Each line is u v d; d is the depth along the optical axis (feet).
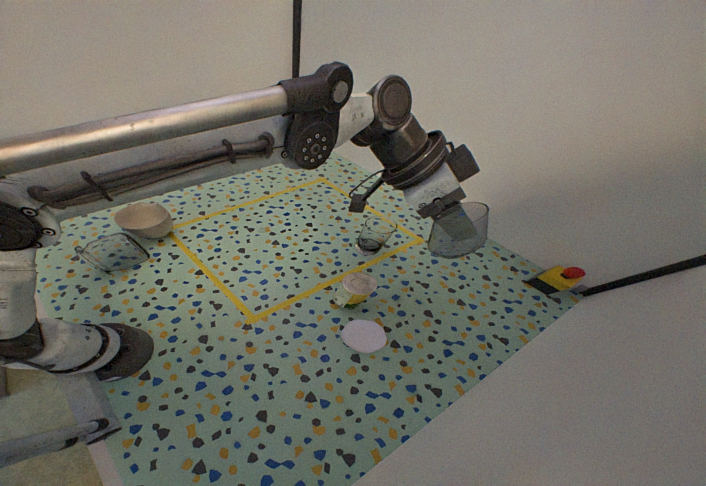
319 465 1.249
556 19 1.210
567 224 1.710
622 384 0.869
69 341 1.034
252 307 1.732
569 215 1.670
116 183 0.511
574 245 1.759
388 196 2.481
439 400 1.439
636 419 0.717
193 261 1.938
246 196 2.402
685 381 0.746
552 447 0.783
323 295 1.808
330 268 1.948
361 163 2.709
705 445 0.565
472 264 2.024
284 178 2.587
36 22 1.529
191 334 1.607
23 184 0.453
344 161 2.807
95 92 1.932
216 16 1.905
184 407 1.371
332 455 1.274
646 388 0.799
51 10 1.519
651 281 1.507
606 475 0.620
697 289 1.163
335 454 1.276
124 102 2.073
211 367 1.496
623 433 0.699
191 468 1.224
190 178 0.573
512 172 1.748
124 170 0.482
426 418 1.384
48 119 1.931
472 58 1.519
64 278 1.809
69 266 1.870
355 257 2.021
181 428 1.316
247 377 1.471
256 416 1.360
